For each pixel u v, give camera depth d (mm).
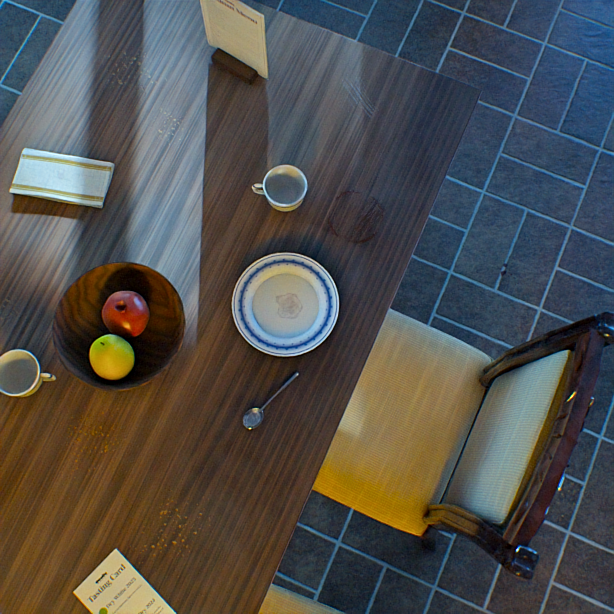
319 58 1783
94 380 1544
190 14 1815
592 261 2452
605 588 2202
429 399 1861
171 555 1506
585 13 2682
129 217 1686
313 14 2690
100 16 1816
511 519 1402
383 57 1782
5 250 1669
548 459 1402
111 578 1493
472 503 1554
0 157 1725
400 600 2198
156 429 1568
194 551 1507
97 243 1672
